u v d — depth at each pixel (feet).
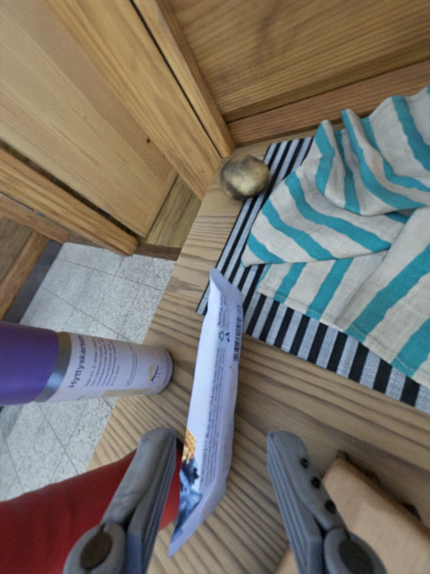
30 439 3.984
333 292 0.535
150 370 0.619
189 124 0.893
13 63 2.521
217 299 0.500
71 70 2.930
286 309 0.584
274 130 0.856
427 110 0.567
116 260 4.733
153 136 1.030
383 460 0.400
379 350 0.437
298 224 0.624
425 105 0.576
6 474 3.970
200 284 0.784
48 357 0.412
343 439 0.438
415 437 0.390
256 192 0.730
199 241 0.870
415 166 0.544
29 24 2.554
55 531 0.322
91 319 4.395
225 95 0.793
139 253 4.369
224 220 0.840
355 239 0.520
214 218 0.873
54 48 2.758
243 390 0.572
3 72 2.478
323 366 0.494
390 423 0.412
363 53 0.569
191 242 0.893
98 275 4.900
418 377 0.405
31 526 0.309
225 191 0.775
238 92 0.768
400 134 0.571
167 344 0.762
